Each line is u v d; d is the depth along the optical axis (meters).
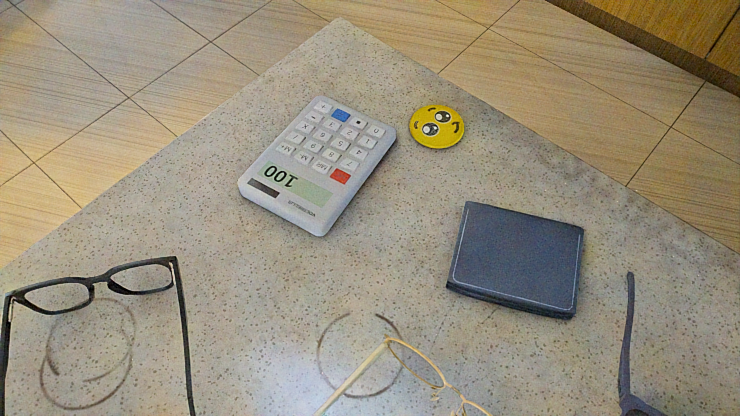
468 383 0.459
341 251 0.522
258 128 0.599
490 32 1.787
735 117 1.604
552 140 1.558
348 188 0.538
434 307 0.493
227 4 1.856
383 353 0.472
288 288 0.503
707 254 0.521
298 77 0.638
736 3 1.425
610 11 1.670
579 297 0.498
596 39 1.770
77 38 1.771
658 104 1.629
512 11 1.839
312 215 0.519
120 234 0.531
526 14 1.832
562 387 0.457
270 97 0.622
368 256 0.519
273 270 0.512
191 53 1.736
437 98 0.622
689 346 0.475
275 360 0.469
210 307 0.493
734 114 1.610
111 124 1.587
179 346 0.475
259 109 0.613
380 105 0.616
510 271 0.492
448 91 0.627
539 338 0.479
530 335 0.480
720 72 1.630
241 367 0.465
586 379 0.461
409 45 1.755
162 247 0.524
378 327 0.484
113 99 1.636
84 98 1.638
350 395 0.453
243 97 0.622
